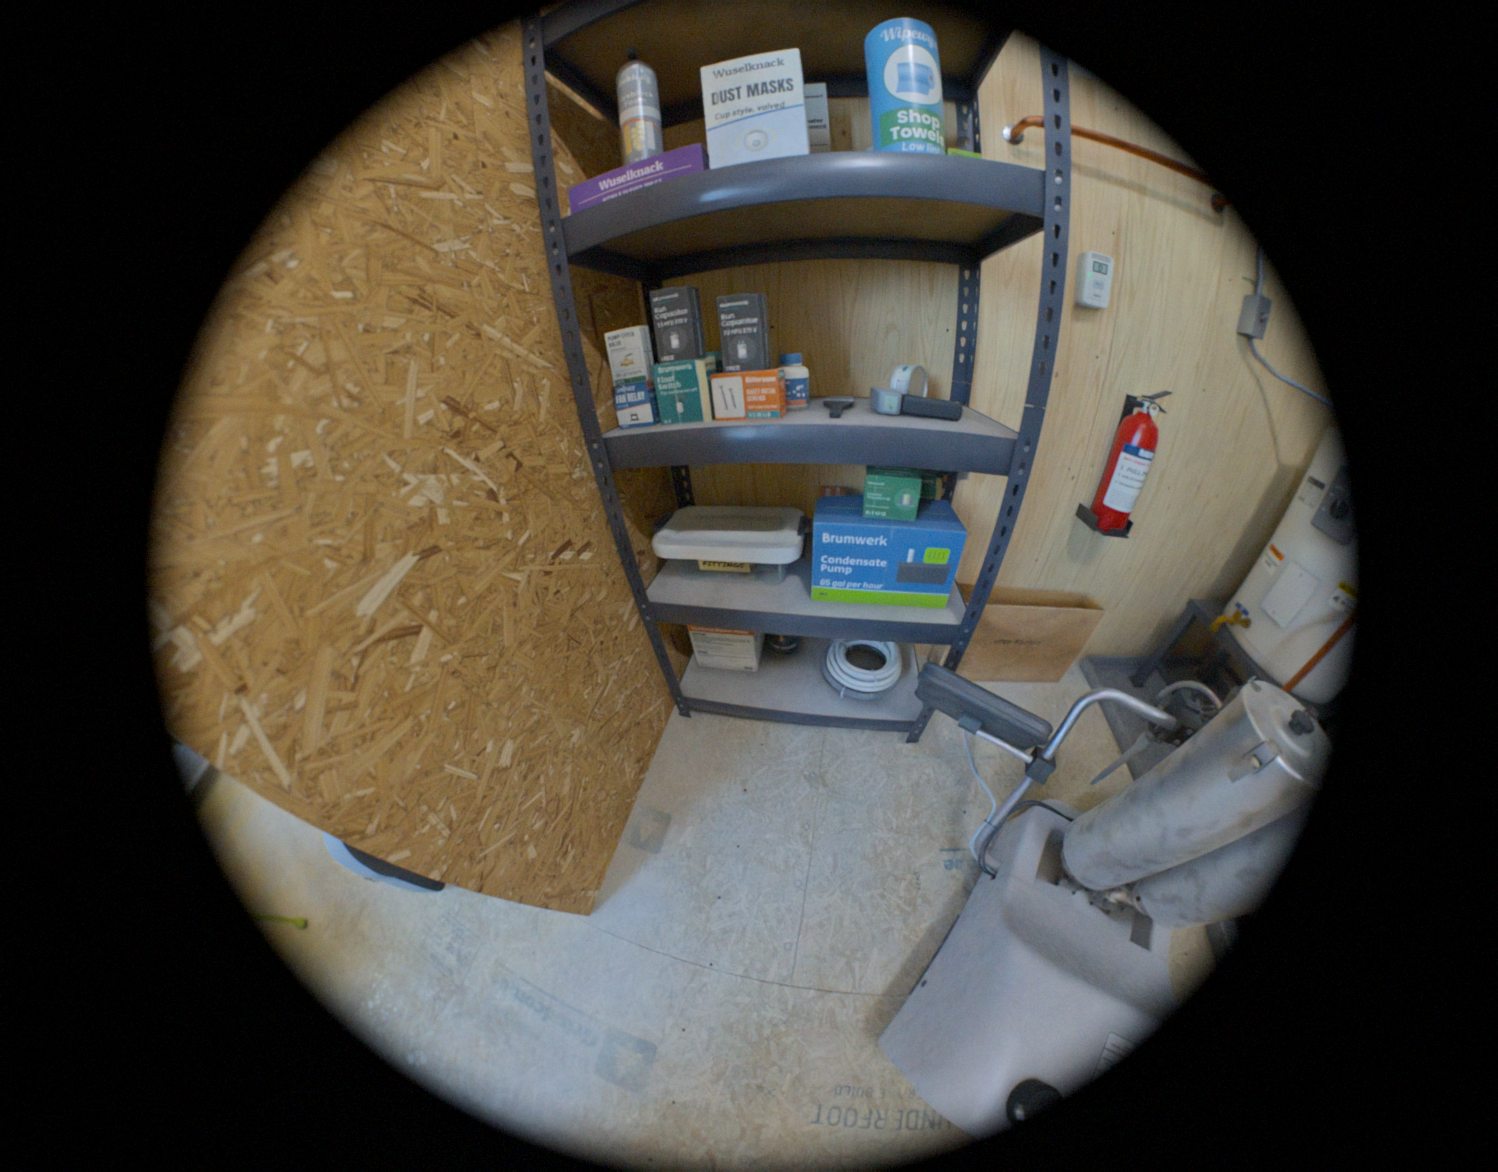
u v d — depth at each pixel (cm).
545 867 47.8
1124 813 29.9
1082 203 33.0
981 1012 22.3
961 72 22.5
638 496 82.3
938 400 49.1
